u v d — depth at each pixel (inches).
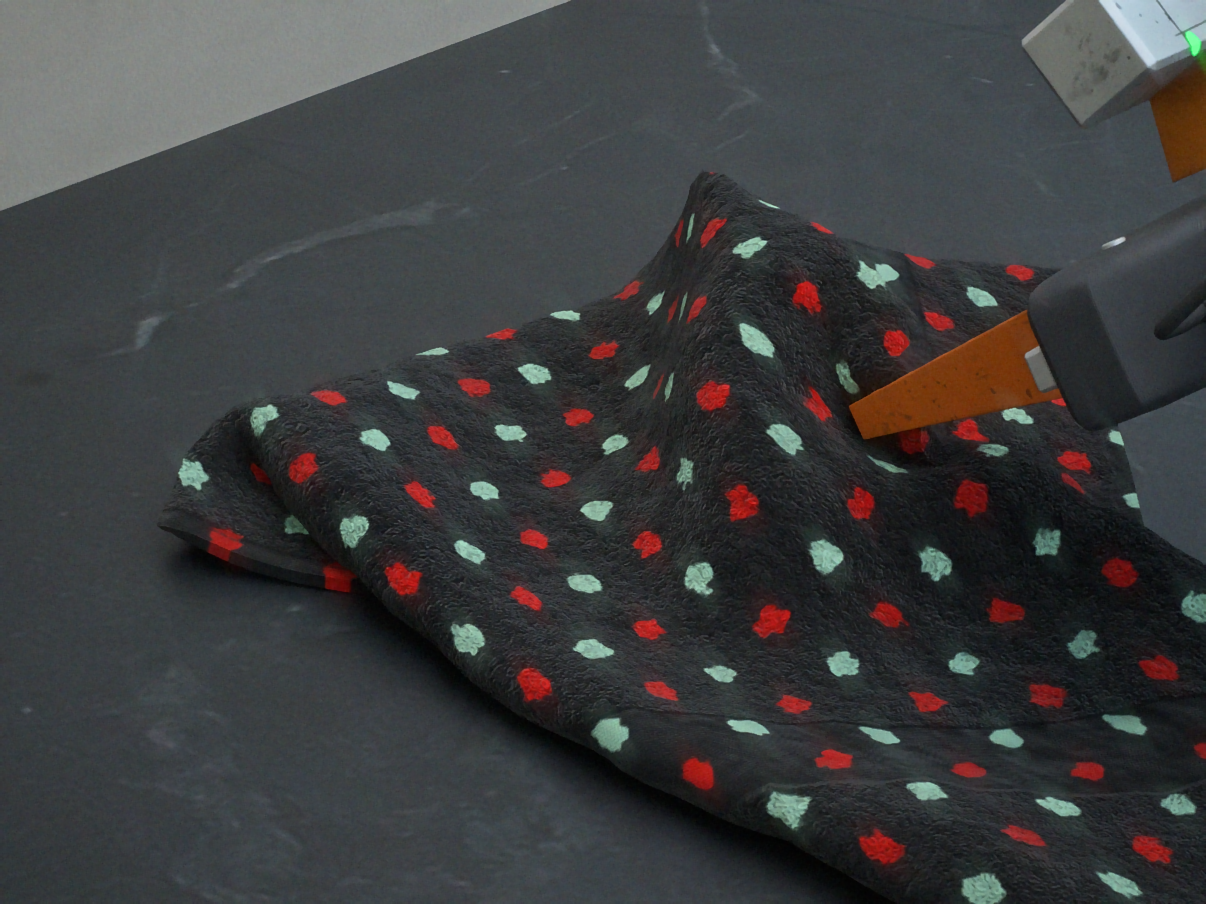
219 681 27.55
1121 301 24.47
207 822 25.69
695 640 27.60
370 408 29.87
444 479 29.25
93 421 31.73
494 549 28.44
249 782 26.21
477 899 24.85
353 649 28.05
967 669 27.62
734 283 29.29
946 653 27.77
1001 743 26.57
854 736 26.17
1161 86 25.42
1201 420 32.20
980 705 27.12
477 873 25.15
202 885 24.94
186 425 31.69
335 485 28.71
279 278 34.74
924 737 26.41
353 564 28.33
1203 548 29.91
